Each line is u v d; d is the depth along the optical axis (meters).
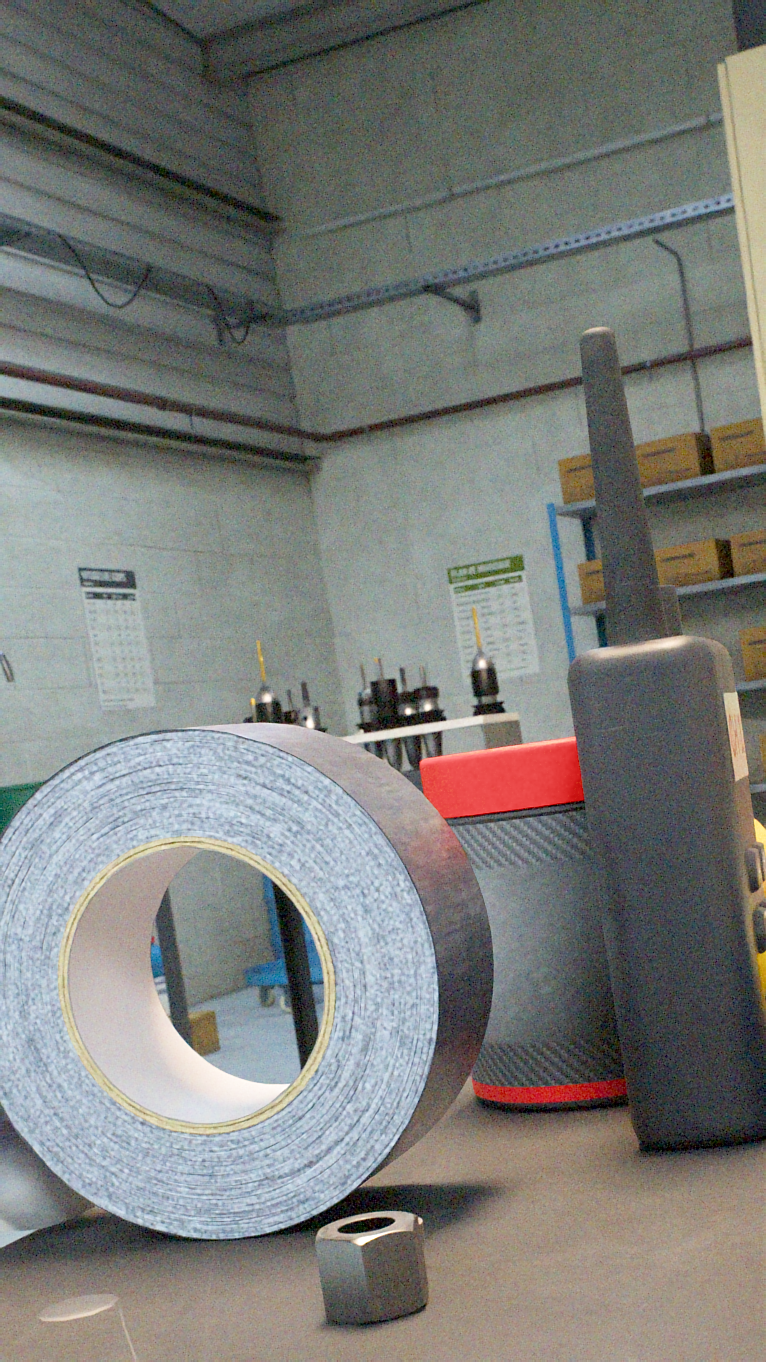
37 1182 0.438
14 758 7.217
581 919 0.480
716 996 0.415
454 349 9.370
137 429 8.258
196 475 8.709
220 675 8.696
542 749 0.476
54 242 7.393
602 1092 0.483
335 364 9.620
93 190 8.203
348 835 0.387
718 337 8.872
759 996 0.420
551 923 0.481
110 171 8.347
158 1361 0.326
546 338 9.185
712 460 8.722
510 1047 0.491
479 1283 0.343
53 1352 0.341
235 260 9.296
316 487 9.736
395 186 9.392
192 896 8.259
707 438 8.691
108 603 7.917
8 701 7.224
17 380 7.526
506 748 0.479
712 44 8.740
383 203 9.425
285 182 9.611
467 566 9.467
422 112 9.297
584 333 0.419
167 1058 0.433
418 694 3.428
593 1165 0.422
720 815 0.414
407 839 0.393
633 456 0.421
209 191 9.011
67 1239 0.428
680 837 0.414
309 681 9.493
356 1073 0.392
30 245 7.383
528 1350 0.301
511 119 9.133
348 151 9.465
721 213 8.315
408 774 3.369
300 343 9.681
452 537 9.485
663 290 8.947
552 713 9.388
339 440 9.587
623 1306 0.317
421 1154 0.461
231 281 9.234
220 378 9.025
